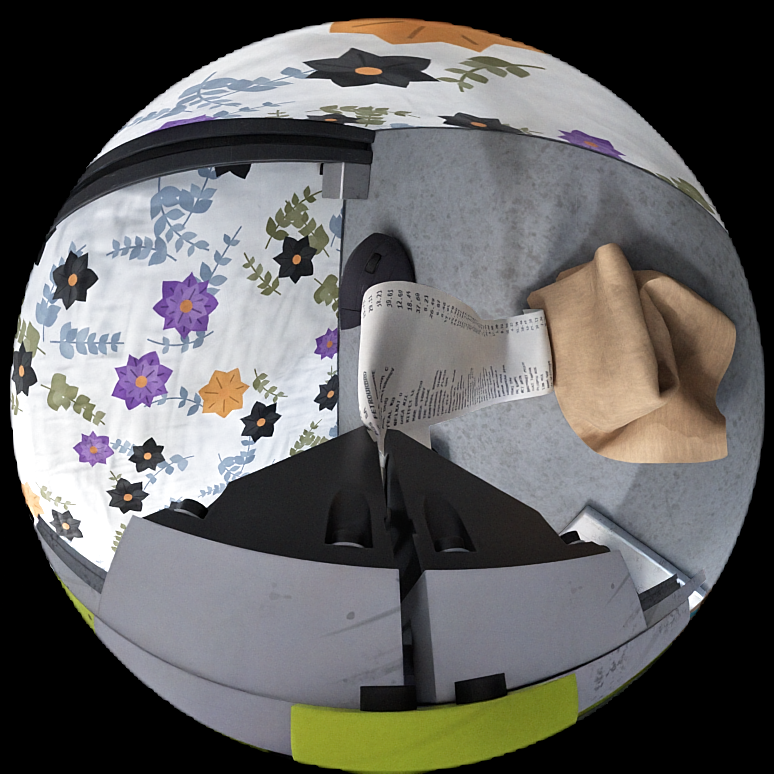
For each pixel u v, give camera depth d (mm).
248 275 275
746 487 96
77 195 81
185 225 201
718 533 125
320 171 261
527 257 202
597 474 222
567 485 249
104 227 142
